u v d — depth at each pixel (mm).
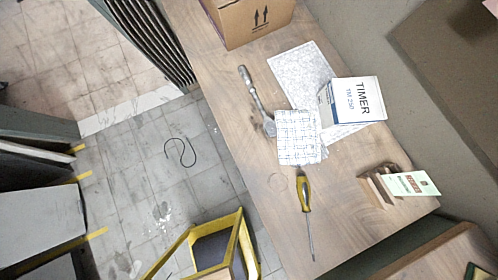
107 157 1317
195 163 1306
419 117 404
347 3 445
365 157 468
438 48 304
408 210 439
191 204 1243
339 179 455
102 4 614
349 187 451
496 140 288
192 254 1041
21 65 1489
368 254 449
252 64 529
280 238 425
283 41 547
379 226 431
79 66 1486
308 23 562
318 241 423
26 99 1421
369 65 466
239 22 451
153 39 779
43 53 1514
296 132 462
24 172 1113
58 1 1636
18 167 1067
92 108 1403
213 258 948
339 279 419
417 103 394
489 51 252
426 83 359
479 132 304
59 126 1224
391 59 404
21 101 1417
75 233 1114
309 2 570
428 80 341
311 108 494
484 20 244
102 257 1171
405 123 444
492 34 243
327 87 429
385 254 426
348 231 428
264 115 470
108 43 1536
